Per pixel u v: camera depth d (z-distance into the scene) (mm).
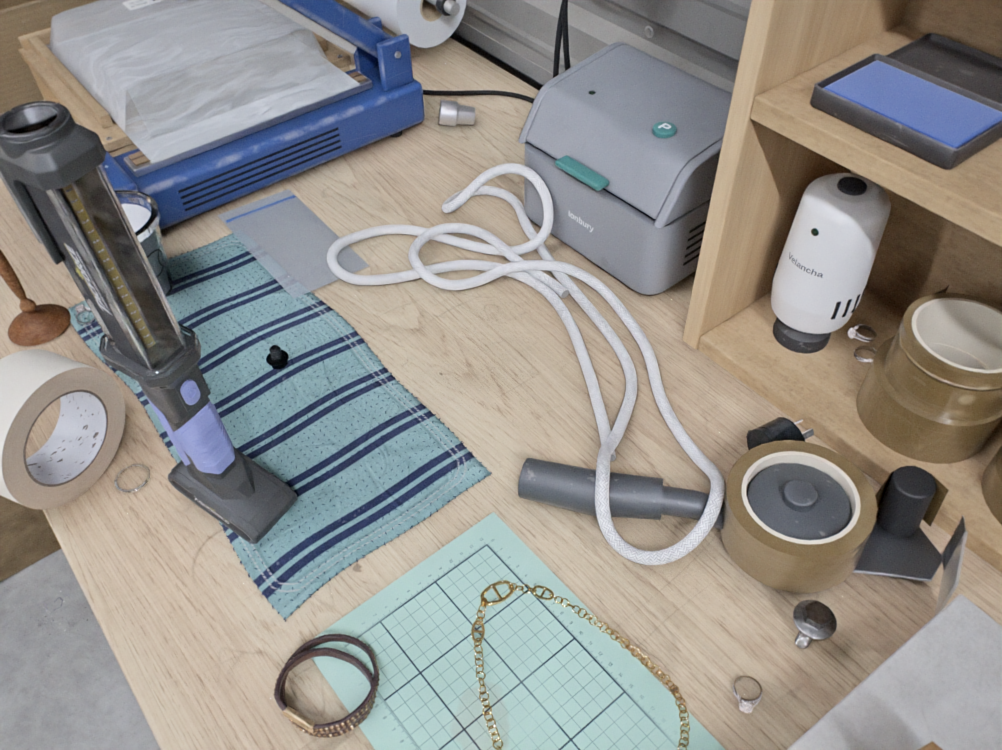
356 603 629
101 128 950
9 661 1553
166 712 577
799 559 583
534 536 664
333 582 641
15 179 444
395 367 792
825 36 621
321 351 806
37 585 1657
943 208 532
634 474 703
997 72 616
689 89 818
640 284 832
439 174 1006
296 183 1000
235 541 665
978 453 687
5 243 934
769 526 607
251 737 564
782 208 739
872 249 676
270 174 970
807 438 724
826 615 565
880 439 696
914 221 752
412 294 862
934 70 620
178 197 915
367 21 970
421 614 618
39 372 637
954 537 601
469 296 858
